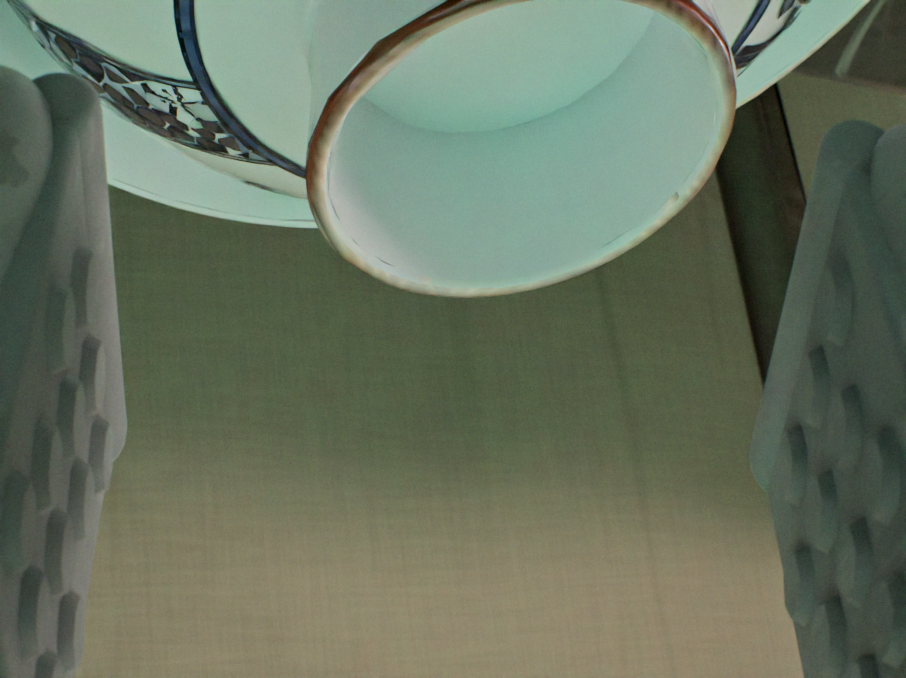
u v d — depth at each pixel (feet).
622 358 3.302
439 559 2.935
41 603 0.181
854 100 4.078
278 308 3.007
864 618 0.199
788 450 0.229
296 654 2.737
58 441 0.189
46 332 0.188
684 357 3.388
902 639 0.183
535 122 0.390
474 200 0.383
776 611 3.222
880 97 4.109
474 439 3.075
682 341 3.405
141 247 2.930
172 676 2.622
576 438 3.164
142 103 0.388
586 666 2.945
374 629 2.822
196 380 2.865
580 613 2.991
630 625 3.022
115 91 0.390
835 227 0.215
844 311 0.208
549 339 3.246
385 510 2.932
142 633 2.633
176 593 2.685
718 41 0.318
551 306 3.285
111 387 0.232
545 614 2.964
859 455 0.203
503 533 3.008
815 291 0.223
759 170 3.765
